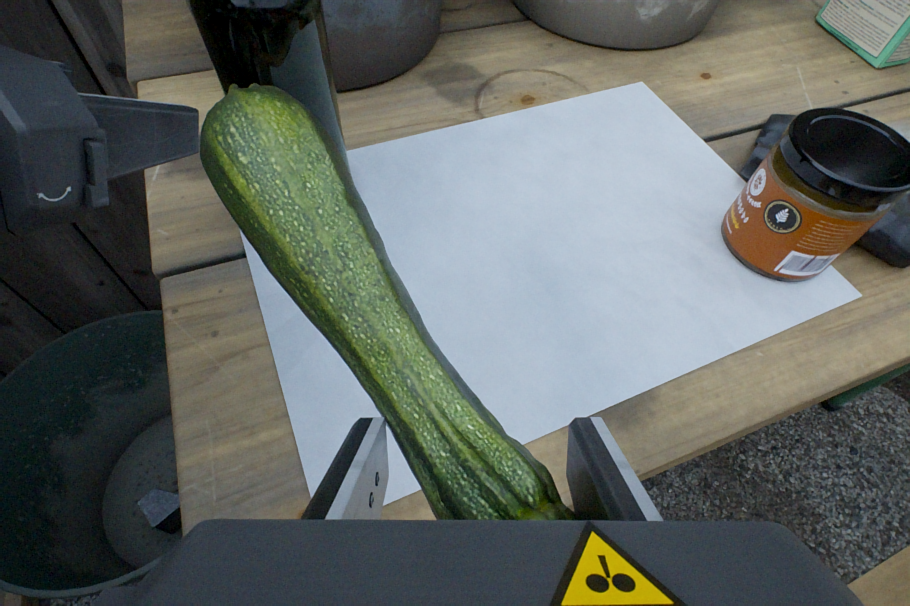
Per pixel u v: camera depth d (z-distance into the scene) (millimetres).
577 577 67
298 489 237
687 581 67
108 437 963
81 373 867
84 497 911
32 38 578
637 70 451
